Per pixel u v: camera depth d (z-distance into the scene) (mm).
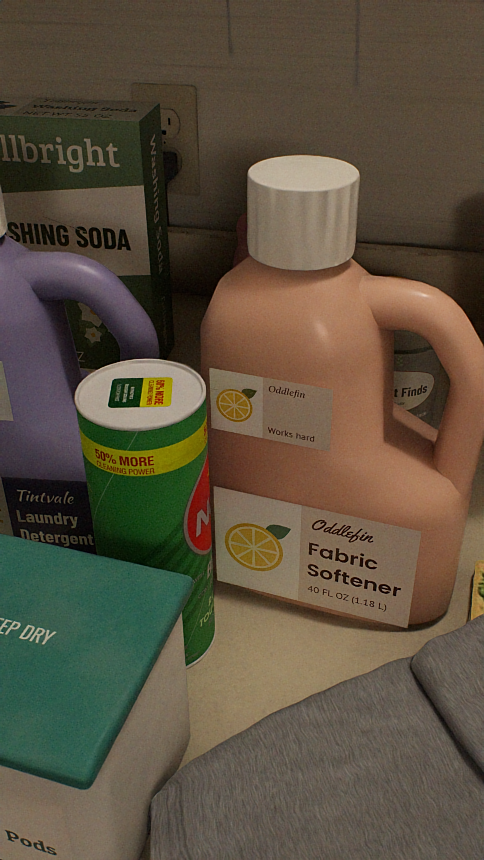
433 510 482
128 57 860
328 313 439
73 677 360
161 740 410
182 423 413
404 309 443
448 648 485
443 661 478
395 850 408
